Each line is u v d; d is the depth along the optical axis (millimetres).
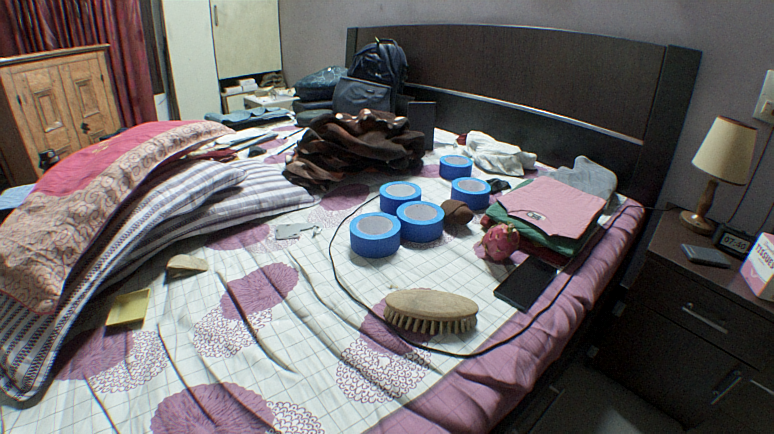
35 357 320
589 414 786
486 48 1252
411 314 504
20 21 1374
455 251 711
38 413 292
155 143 585
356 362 459
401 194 913
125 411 335
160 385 385
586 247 719
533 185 864
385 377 439
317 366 451
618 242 749
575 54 974
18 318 345
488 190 870
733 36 595
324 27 2272
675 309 643
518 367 450
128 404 346
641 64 810
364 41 1862
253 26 2710
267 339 480
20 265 335
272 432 353
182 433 329
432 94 1570
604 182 905
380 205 868
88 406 326
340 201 911
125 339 446
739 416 656
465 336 504
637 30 818
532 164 1126
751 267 527
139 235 520
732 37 598
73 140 1595
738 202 725
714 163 634
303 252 696
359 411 391
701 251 629
